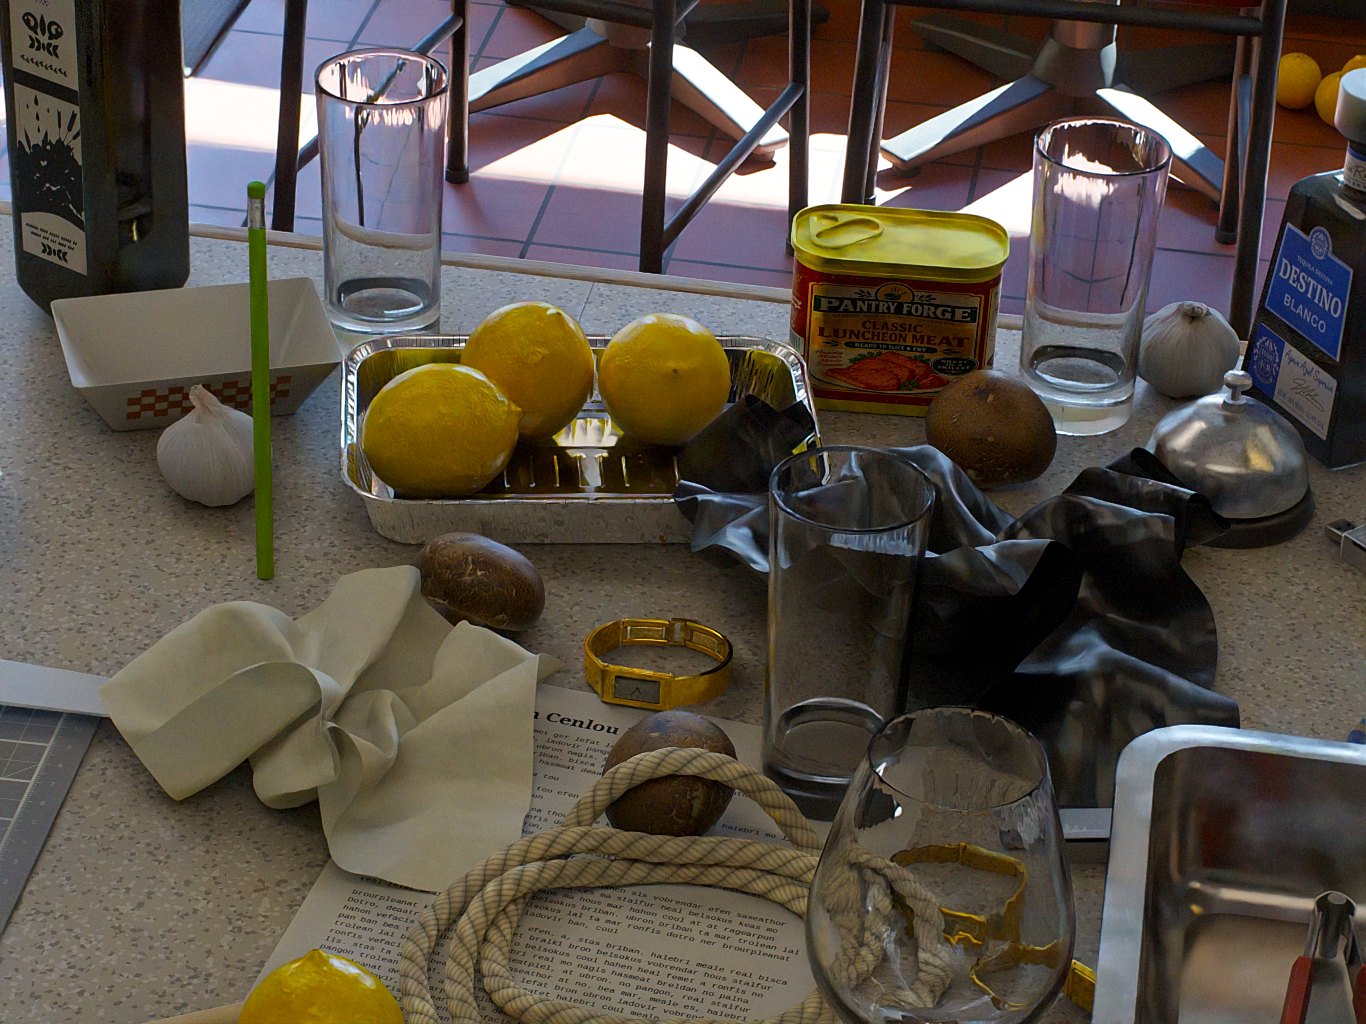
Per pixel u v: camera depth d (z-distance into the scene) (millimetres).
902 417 1665
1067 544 1528
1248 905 1350
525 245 3743
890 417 1665
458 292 1752
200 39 4138
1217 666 1496
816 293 1635
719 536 1458
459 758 1399
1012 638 1450
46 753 1402
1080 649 1444
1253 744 1335
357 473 1551
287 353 1674
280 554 1539
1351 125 1577
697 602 1521
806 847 1344
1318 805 1337
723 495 1505
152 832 1364
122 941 1307
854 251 1635
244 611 1423
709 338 1603
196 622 1416
